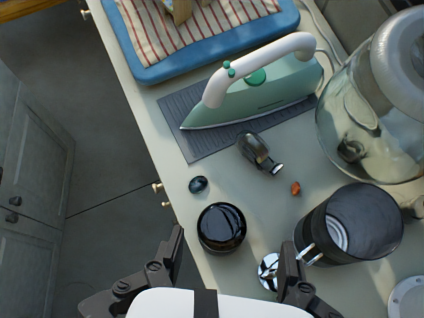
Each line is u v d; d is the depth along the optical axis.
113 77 1.755
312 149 0.742
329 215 0.698
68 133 1.569
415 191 0.716
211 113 0.708
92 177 1.614
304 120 0.760
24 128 1.214
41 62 1.781
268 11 0.779
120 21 0.776
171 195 0.717
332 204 0.639
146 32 0.766
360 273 0.673
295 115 0.759
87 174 1.618
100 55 1.790
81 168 1.626
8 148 1.114
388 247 0.510
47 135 1.372
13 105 1.138
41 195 1.338
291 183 0.722
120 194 1.591
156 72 0.741
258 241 0.690
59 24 1.842
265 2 0.786
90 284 1.486
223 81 0.634
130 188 1.599
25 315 1.262
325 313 0.220
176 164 0.735
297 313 0.202
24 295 1.239
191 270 1.499
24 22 1.847
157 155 0.740
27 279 1.256
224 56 0.767
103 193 1.593
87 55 1.790
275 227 0.698
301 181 0.723
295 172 0.728
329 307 0.224
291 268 0.241
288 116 0.758
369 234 0.599
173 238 0.259
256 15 0.777
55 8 1.870
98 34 1.824
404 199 0.711
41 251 1.353
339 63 0.793
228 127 0.752
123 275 1.495
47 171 1.381
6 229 1.129
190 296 0.206
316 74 0.711
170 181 0.725
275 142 0.747
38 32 1.829
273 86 0.697
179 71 0.750
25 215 1.229
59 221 1.503
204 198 0.714
